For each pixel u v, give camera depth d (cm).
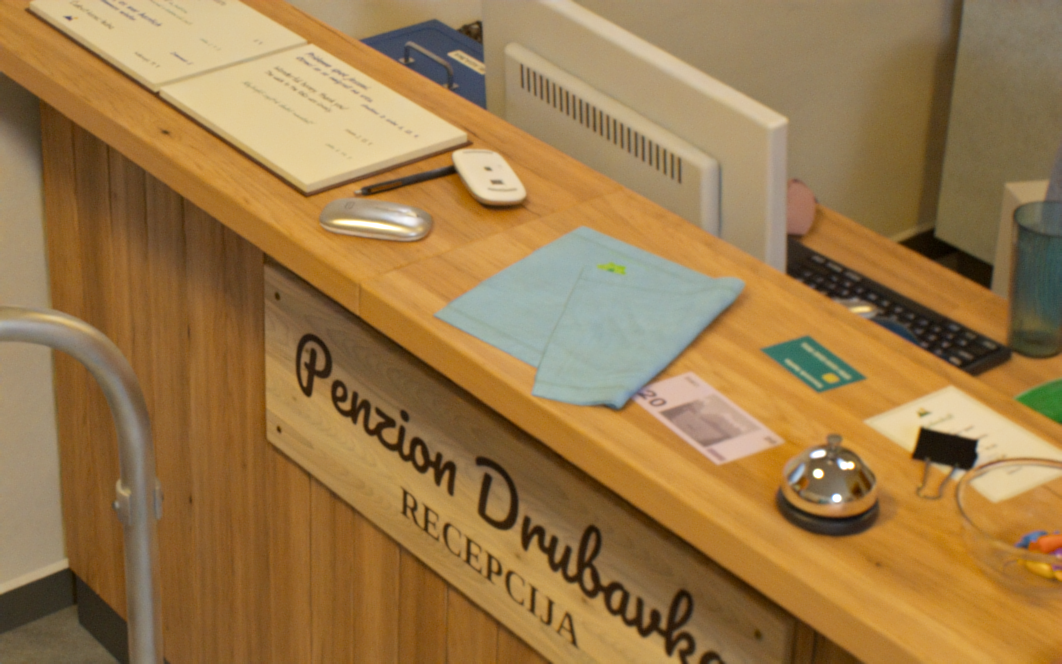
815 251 307.9
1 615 369.7
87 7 300.9
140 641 233.9
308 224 253.2
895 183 446.8
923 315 292.7
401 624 291.8
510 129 270.7
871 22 426.0
